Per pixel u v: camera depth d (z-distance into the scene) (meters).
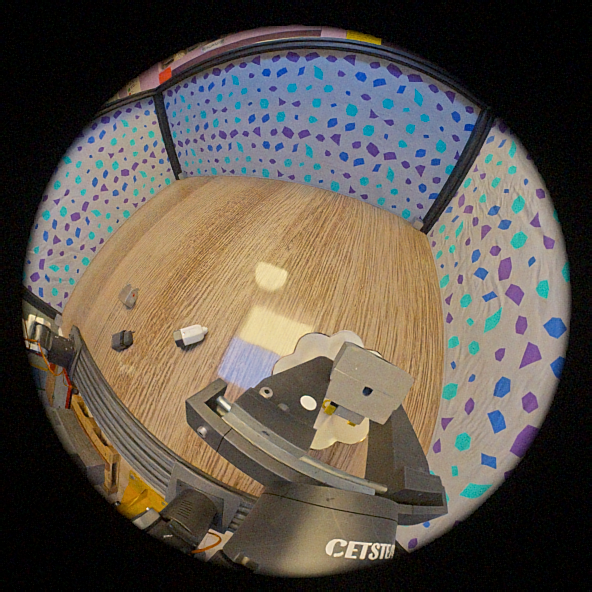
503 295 0.155
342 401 0.094
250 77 0.208
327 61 0.133
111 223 0.412
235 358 0.276
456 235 0.332
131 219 0.486
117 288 0.317
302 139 0.425
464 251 0.294
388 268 0.402
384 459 0.057
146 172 0.460
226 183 0.591
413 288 0.379
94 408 0.136
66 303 0.255
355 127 0.330
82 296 0.285
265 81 0.226
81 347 0.187
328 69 0.161
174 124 0.368
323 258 0.397
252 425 0.050
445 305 0.347
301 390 0.082
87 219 0.273
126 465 0.391
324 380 0.097
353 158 0.434
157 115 0.275
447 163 0.278
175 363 0.257
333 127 0.354
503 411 0.082
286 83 0.231
